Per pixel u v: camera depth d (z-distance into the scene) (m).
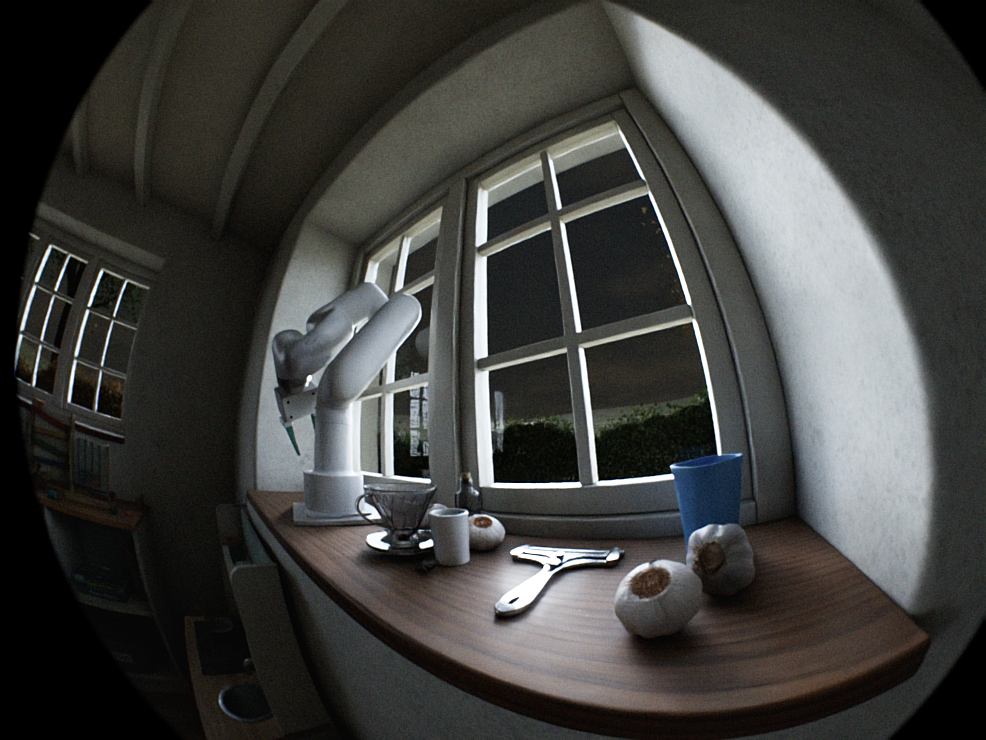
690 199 0.390
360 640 0.181
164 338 0.623
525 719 0.094
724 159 0.258
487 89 0.512
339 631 0.203
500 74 0.476
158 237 0.545
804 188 0.129
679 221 0.411
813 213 0.130
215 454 0.796
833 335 0.146
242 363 1.019
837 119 0.082
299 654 0.226
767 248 0.238
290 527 0.307
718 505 0.205
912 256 0.058
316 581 0.196
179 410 0.662
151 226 0.488
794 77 0.099
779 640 0.069
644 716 0.056
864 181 0.075
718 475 0.211
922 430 0.052
